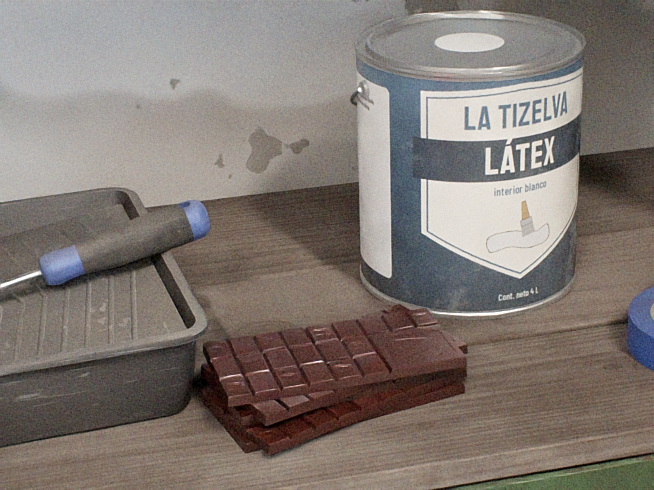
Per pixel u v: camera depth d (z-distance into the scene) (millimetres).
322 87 1334
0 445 921
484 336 1045
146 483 882
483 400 961
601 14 1374
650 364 991
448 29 1106
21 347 966
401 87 1017
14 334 985
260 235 1226
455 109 1006
